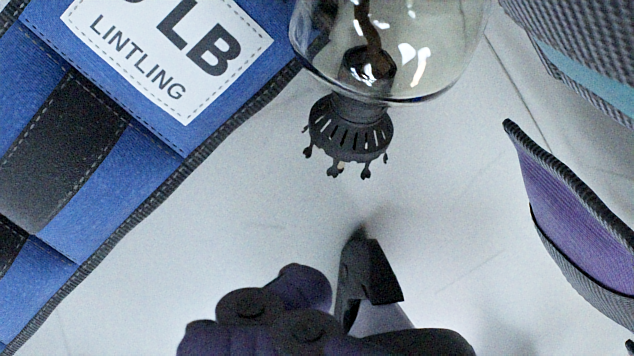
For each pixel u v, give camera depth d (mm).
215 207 291
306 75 265
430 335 256
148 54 212
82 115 223
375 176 305
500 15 229
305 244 318
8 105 209
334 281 339
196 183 281
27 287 260
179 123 238
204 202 288
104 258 276
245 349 72
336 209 311
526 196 342
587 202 152
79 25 200
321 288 98
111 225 259
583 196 154
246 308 88
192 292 318
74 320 309
